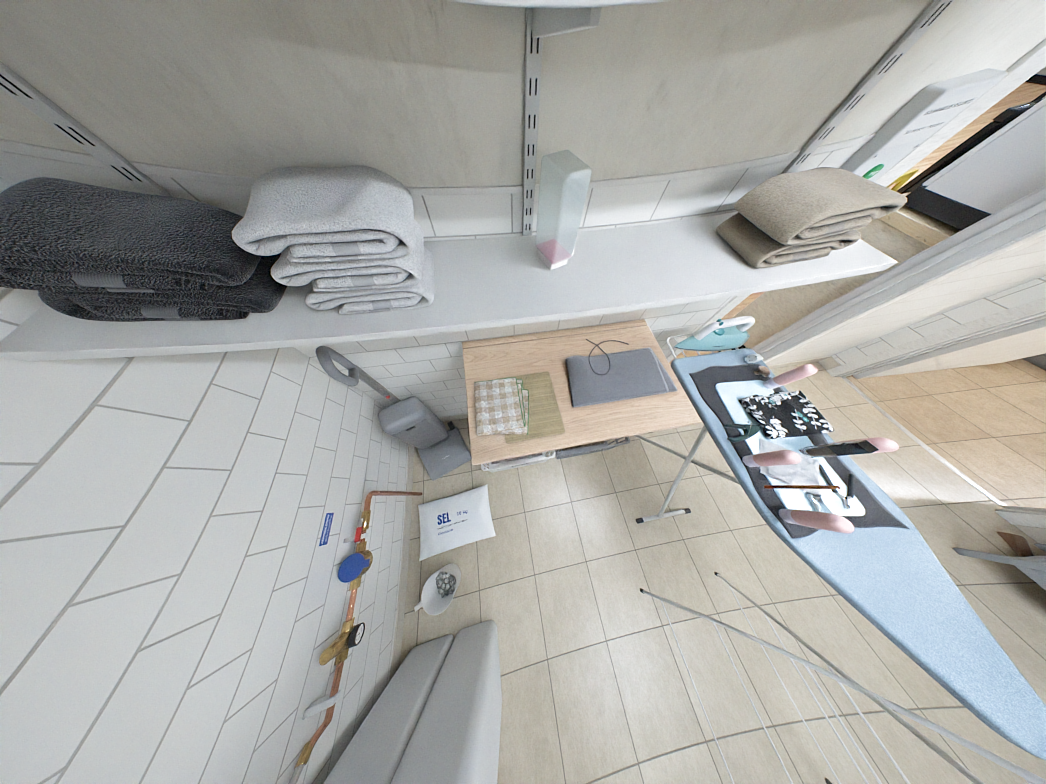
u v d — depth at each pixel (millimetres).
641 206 598
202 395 573
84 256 342
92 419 454
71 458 436
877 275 1404
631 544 1412
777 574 1398
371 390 1137
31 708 412
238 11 344
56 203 368
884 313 1468
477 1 186
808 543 690
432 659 1041
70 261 350
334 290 399
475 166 473
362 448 1066
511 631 1227
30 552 408
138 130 413
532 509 1469
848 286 1487
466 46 371
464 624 1232
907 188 2691
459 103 408
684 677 1201
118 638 462
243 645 603
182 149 426
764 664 1244
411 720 797
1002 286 1452
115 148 427
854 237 545
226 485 587
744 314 1981
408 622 1231
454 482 1521
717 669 1221
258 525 638
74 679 434
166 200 400
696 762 1112
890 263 563
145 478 489
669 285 526
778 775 1124
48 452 423
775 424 819
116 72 377
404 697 888
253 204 340
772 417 833
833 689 1237
